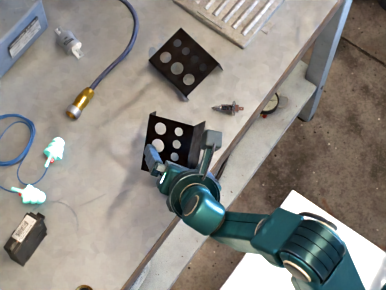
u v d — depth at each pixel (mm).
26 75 1646
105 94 1635
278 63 1660
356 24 2676
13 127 1612
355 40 2659
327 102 2593
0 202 1567
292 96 2347
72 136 1608
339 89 2607
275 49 1669
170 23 1684
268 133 2313
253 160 2288
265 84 1646
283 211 1187
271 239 1165
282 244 1148
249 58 1662
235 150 2296
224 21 1670
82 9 1691
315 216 1173
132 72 1650
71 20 1683
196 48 1620
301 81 2361
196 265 2433
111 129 1613
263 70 1655
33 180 1580
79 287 1491
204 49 1618
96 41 1670
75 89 1638
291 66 1663
